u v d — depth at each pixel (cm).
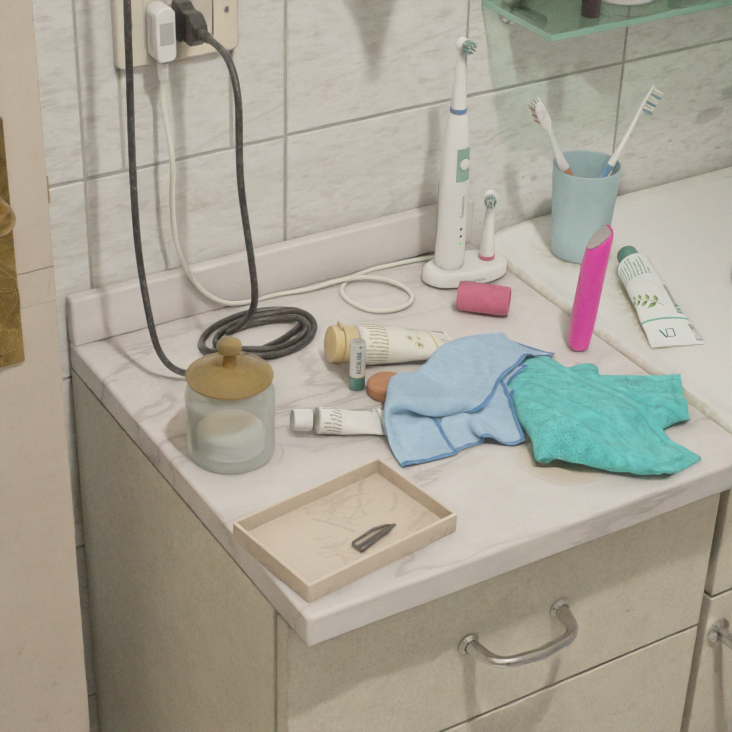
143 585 158.7
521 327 164.0
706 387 155.6
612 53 178.8
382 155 169.0
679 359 159.7
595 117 181.8
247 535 132.1
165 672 159.7
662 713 164.6
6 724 154.5
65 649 154.2
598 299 156.8
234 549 136.0
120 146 152.7
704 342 162.5
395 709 142.6
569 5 172.6
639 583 152.5
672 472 142.9
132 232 157.7
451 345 156.6
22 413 139.4
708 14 183.5
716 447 147.4
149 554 154.9
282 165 163.1
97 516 165.7
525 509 138.9
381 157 169.0
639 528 148.6
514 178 179.8
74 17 144.5
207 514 139.2
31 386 138.6
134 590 161.5
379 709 141.5
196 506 141.0
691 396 154.0
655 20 164.0
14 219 124.3
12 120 126.5
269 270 166.2
